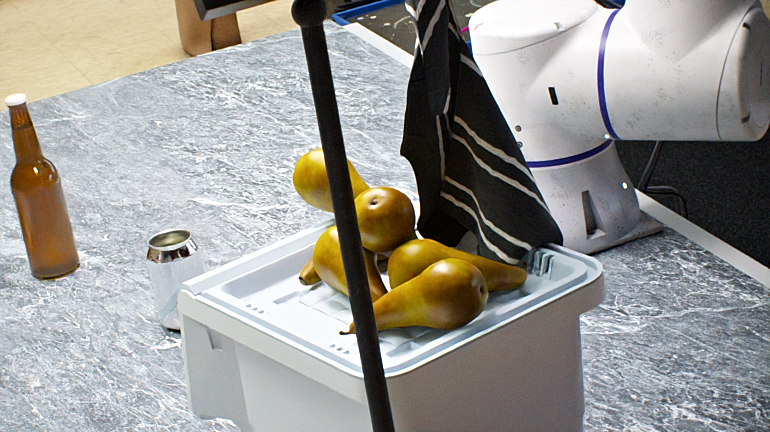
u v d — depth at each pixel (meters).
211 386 2.030
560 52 2.426
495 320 1.813
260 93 3.295
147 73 3.495
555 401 1.893
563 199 2.493
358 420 1.827
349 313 1.906
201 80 3.409
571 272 1.884
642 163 4.680
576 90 2.420
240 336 1.914
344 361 1.790
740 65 2.326
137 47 6.218
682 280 2.404
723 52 2.335
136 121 3.273
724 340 2.248
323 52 1.565
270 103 3.241
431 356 1.765
